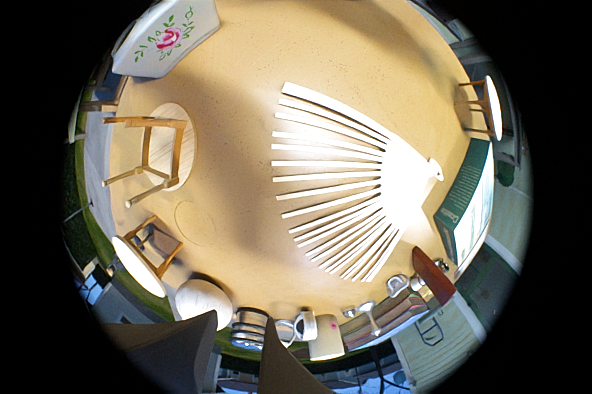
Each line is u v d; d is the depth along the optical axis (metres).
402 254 0.183
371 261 0.174
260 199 0.138
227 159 0.123
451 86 0.087
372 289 0.212
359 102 0.109
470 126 0.107
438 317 0.867
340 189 0.132
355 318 0.262
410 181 0.127
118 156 0.101
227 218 0.144
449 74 0.079
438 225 0.163
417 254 0.168
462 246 0.139
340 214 0.142
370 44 0.083
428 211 0.157
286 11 0.066
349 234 0.158
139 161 0.111
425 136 0.119
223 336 2.158
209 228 0.147
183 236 0.151
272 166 0.128
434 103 0.103
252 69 0.094
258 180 0.131
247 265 0.169
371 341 0.183
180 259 0.167
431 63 0.079
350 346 0.216
